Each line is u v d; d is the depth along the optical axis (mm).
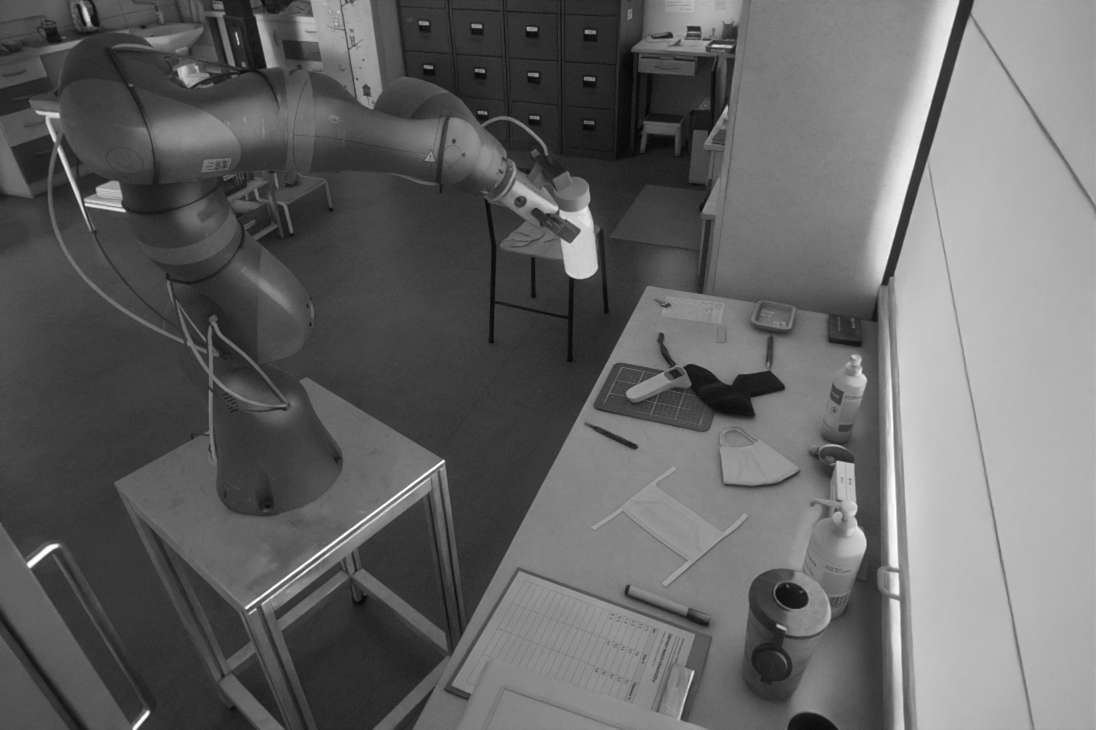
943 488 887
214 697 1882
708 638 1036
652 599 1082
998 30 1089
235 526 1319
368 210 4560
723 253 1845
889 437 1258
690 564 1148
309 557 1257
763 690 955
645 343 1683
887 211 1650
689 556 1161
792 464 1321
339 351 3228
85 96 813
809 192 1688
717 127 3458
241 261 1092
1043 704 515
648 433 1417
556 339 3285
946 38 1434
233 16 5167
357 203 4658
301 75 949
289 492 1338
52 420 2848
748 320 1762
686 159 5266
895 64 1489
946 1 1402
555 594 1101
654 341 1690
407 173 1011
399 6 5192
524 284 3722
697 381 1537
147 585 2181
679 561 1155
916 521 992
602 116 5109
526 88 5192
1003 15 1075
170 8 5837
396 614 1941
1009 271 794
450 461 2619
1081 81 688
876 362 1606
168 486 1408
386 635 2028
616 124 5105
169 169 865
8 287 3773
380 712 1843
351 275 3832
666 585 1115
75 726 874
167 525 1323
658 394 1515
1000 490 688
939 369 1031
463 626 1756
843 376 1320
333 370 3106
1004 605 619
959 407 886
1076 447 542
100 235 4301
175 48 5428
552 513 1245
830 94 1561
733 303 1831
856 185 1643
